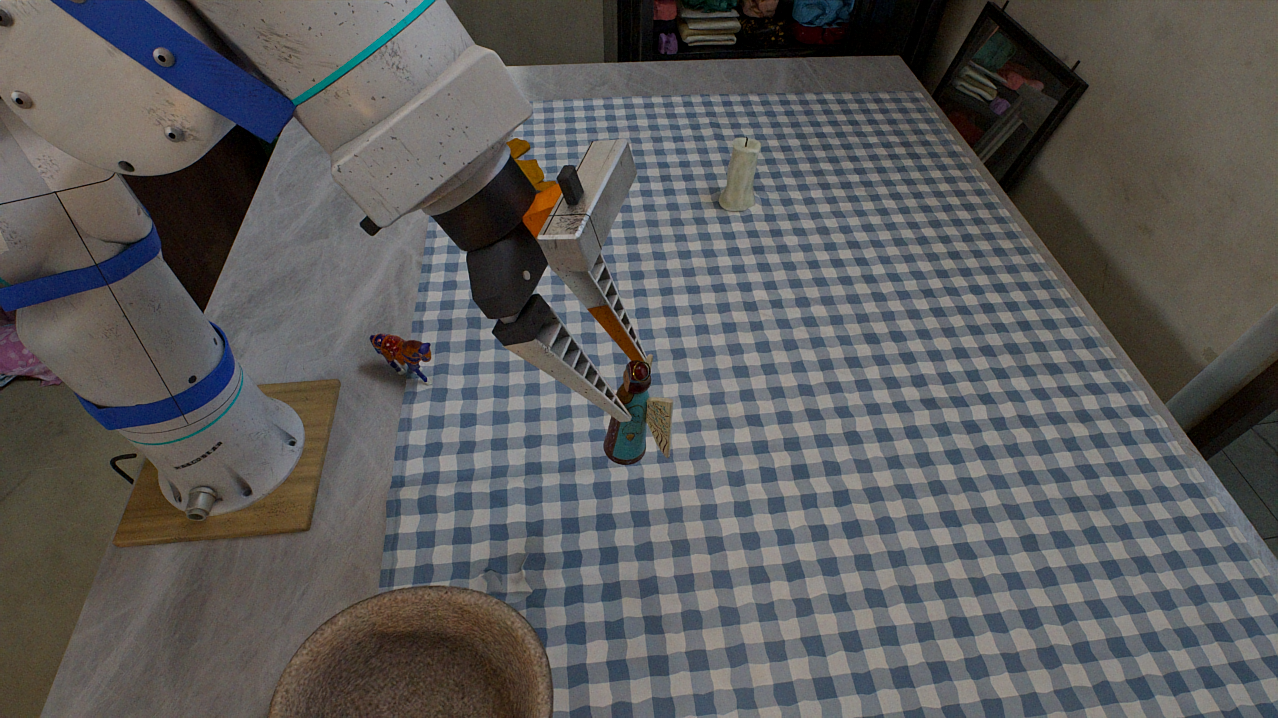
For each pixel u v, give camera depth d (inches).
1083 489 29.81
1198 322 40.61
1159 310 43.33
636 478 29.44
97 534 55.88
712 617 25.75
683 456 30.38
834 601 26.27
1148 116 42.58
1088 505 29.29
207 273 66.40
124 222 18.74
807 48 72.93
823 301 37.12
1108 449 31.24
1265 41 34.81
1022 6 52.85
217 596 25.70
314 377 32.76
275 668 24.09
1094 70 46.49
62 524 56.35
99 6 10.23
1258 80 35.42
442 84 11.37
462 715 23.03
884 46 75.29
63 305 19.24
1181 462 30.87
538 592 26.13
